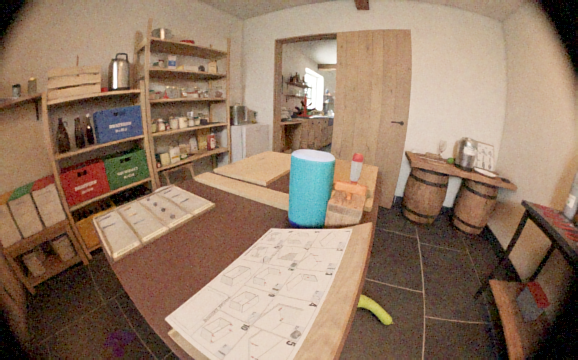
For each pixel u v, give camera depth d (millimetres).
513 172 1022
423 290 970
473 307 688
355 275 213
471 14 967
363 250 256
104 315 655
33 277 511
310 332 154
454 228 1582
